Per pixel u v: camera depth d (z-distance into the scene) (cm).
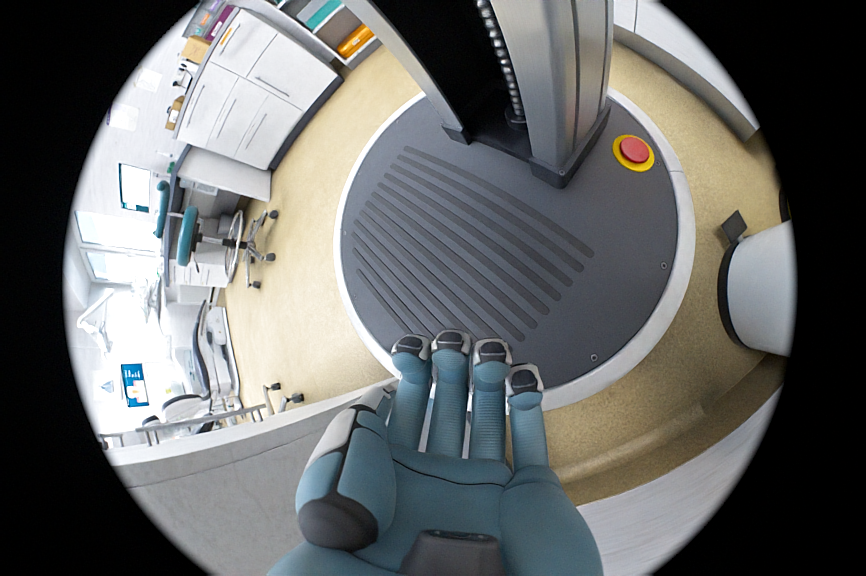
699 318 23.0
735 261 15.7
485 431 7.7
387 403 9.6
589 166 16.8
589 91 9.5
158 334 159.4
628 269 15.0
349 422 5.8
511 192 21.0
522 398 5.6
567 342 17.5
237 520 6.1
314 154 97.1
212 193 96.0
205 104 56.4
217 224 153.8
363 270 30.9
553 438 36.6
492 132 21.2
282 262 101.2
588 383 15.9
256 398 127.6
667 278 12.8
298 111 98.3
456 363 7.0
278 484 10.7
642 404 27.9
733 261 16.3
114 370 77.4
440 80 16.6
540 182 19.5
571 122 11.1
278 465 11.9
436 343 7.5
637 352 13.8
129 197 58.7
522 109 17.3
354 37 74.4
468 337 8.9
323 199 84.6
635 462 23.0
